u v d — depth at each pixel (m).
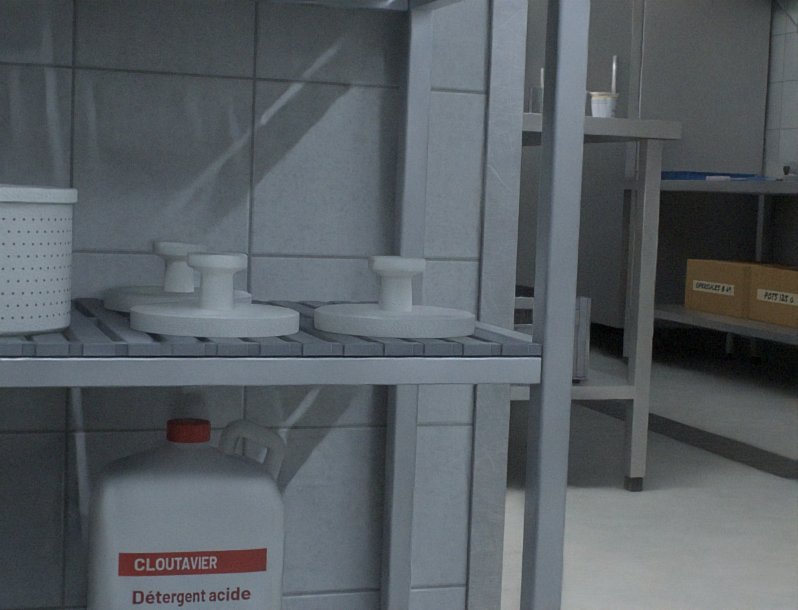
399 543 1.677
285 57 1.624
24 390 1.565
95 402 1.591
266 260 1.638
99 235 1.576
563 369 1.270
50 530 1.588
